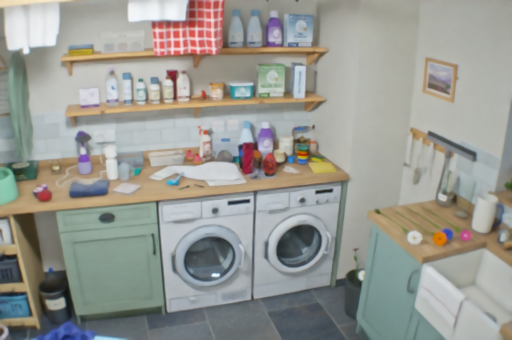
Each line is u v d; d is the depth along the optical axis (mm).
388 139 2992
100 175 2874
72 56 2584
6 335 1302
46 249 3194
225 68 3142
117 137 3083
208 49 2292
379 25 2690
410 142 2926
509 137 2175
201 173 2867
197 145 3275
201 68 3093
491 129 2256
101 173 2907
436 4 2562
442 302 1880
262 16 3089
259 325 2890
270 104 3332
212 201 2780
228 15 3019
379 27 2694
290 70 3285
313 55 3149
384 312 2439
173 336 2763
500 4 2055
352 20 2729
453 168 2600
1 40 2625
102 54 2631
